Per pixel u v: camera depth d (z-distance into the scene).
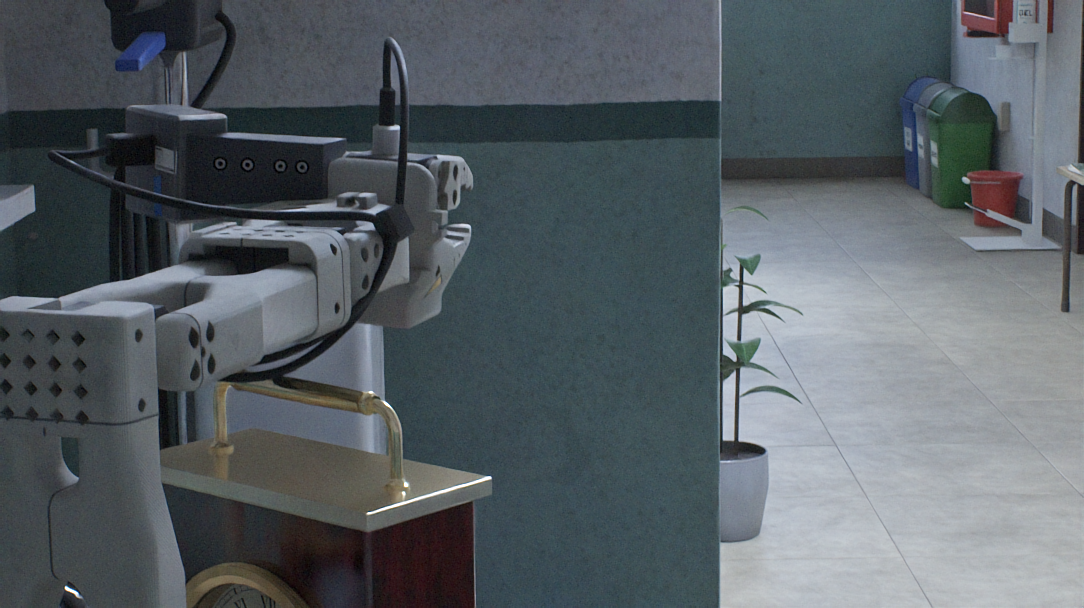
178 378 0.652
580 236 2.342
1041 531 4.449
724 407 5.603
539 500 2.390
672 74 2.315
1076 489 4.770
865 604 3.993
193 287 0.715
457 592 0.750
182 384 0.654
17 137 2.316
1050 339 6.442
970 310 6.927
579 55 2.310
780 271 7.729
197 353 0.656
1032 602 3.992
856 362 6.145
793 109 10.389
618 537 2.398
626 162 2.330
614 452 2.383
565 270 2.348
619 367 2.367
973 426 5.365
